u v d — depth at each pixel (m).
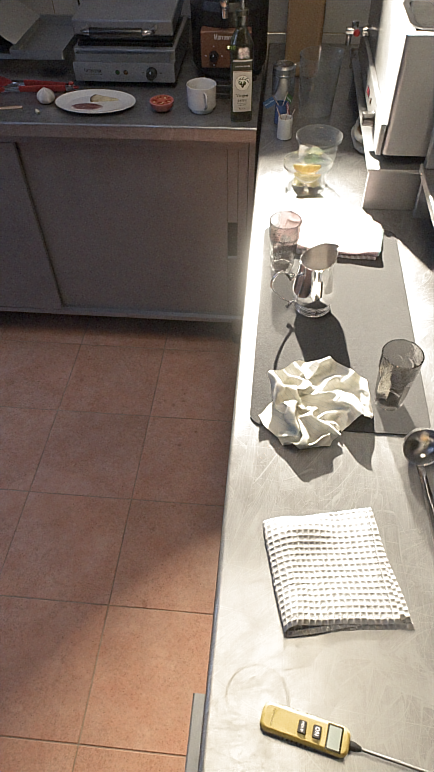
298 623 0.680
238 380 0.966
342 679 0.661
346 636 0.692
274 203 1.317
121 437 2.001
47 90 1.667
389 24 1.201
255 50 1.716
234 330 2.236
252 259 1.181
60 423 2.046
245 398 0.939
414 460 0.851
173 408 2.081
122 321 2.391
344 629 0.696
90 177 1.774
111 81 1.787
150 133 1.602
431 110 1.128
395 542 0.770
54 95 1.688
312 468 0.848
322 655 0.679
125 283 2.087
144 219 1.871
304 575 0.732
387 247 1.194
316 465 0.852
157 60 1.678
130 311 2.176
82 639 1.560
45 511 1.818
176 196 1.795
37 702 1.462
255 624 0.703
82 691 1.476
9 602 1.631
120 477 1.895
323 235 1.211
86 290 2.131
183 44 1.818
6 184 1.796
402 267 1.155
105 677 1.497
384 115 1.184
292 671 0.668
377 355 0.992
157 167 1.726
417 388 0.942
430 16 1.163
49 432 2.022
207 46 1.667
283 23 1.931
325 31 1.937
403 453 0.838
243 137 1.585
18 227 1.916
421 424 0.893
